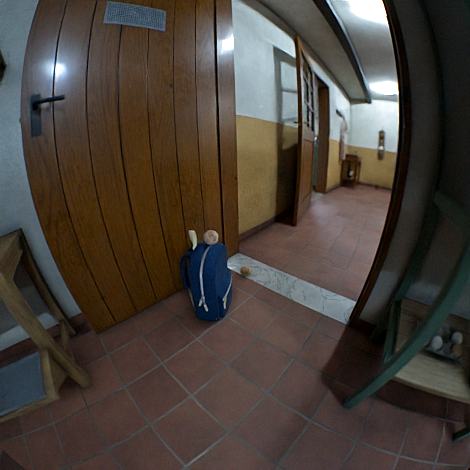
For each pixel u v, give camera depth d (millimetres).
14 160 411
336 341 719
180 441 366
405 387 405
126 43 467
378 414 355
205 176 1009
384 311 639
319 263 1316
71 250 599
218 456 325
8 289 269
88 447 249
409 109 366
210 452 337
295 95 1752
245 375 623
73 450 209
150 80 619
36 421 231
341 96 3110
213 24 674
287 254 1455
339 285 1076
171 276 1023
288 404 492
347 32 1179
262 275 1232
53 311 618
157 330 827
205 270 775
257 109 1384
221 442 373
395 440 229
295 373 609
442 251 419
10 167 404
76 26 284
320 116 2798
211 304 825
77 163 539
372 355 602
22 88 269
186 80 734
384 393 423
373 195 3346
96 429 328
